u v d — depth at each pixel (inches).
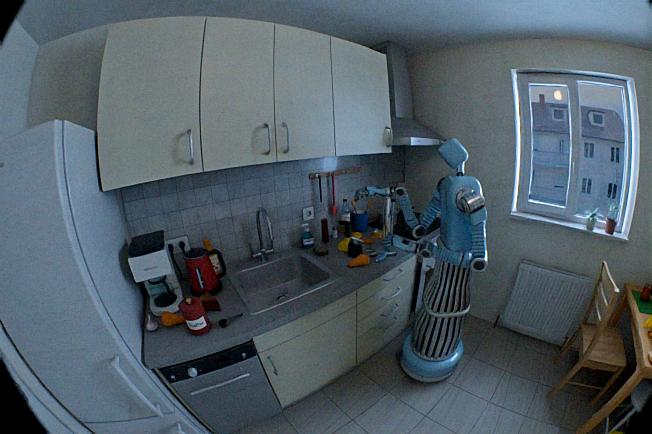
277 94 39.14
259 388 33.52
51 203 9.96
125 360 15.50
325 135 47.42
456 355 46.45
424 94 73.96
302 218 62.11
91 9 12.94
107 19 18.90
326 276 48.71
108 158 22.33
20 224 6.33
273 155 40.98
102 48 21.96
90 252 16.13
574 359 31.64
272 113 39.31
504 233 59.98
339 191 68.78
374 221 78.66
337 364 47.50
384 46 62.56
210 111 32.22
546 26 28.54
